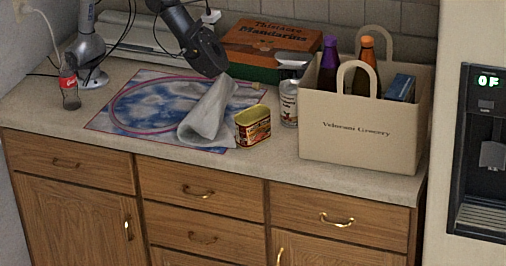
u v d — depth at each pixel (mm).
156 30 2818
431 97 2558
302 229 2405
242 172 2352
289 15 2794
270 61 2597
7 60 2650
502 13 1709
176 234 2589
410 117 2166
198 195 2430
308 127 2281
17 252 2863
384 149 2242
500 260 2027
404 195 2207
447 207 2001
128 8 2981
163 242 2628
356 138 2251
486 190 2071
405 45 2689
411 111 2156
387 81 2349
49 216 2753
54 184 2662
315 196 2327
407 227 2274
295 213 2383
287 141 2406
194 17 2906
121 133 2467
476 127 1990
